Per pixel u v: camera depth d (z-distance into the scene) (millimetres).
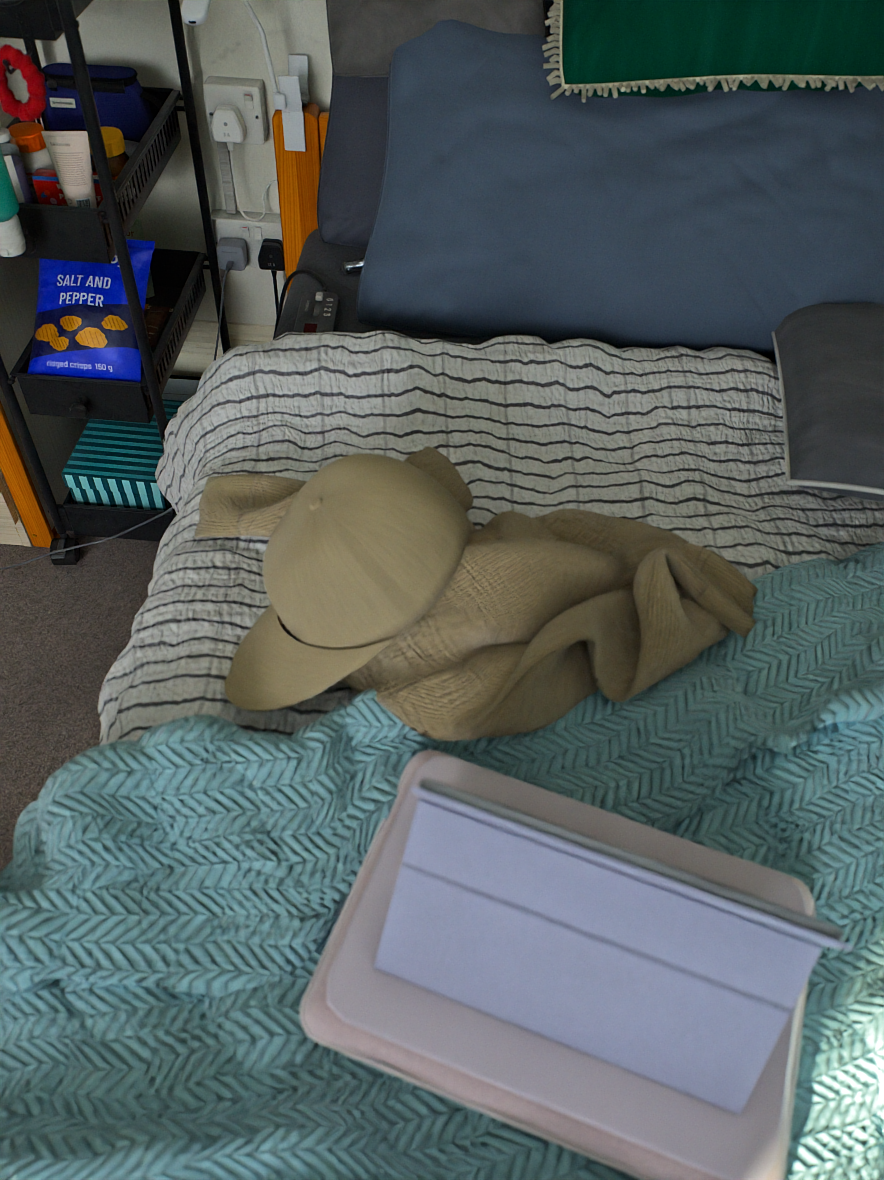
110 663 1496
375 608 764
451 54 1136
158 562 1030
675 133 1118
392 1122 608
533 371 1107
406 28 1150
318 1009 624
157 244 1628
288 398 1088
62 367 1347
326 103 1425
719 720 775
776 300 1128
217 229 1562
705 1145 578
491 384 1098
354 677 815
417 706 760
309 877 696
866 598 916
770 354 1196
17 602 1567
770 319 1143
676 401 1100
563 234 1133
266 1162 571
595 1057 606
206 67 1397
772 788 766
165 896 690
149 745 741
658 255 1121
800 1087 640
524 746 782
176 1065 616
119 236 1157
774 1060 611
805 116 1097
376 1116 610
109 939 661
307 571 755
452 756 754
